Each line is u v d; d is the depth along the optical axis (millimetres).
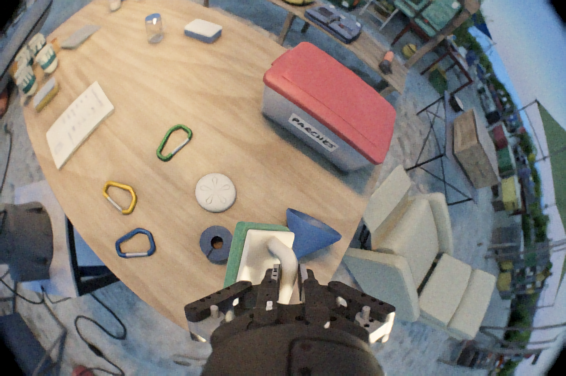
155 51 408
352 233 454
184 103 403
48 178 242
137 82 374
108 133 327
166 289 303
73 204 265
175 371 730
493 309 2091
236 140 421
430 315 795
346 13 2307
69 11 826
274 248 187
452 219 1821
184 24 460
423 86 2392
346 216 460
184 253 334
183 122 393
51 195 325
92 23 341
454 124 1355
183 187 363
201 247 325
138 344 711
